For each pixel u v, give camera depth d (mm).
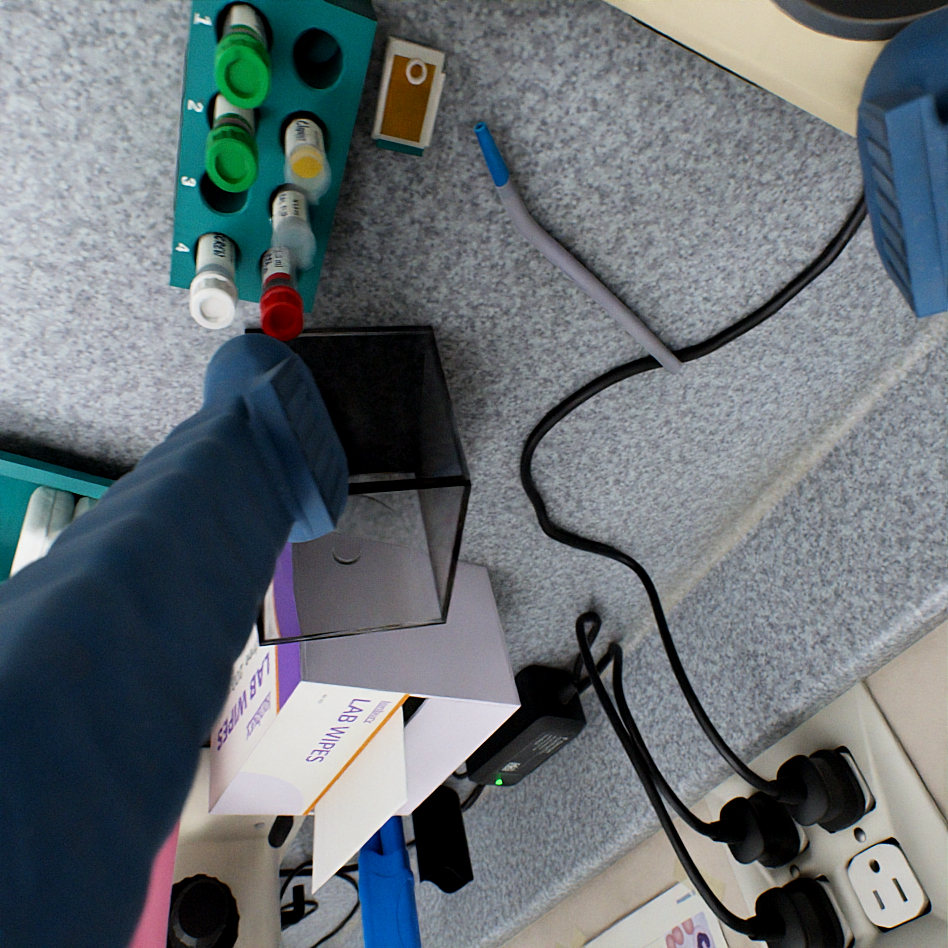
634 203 271
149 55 202
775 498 421
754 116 258
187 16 198
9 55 195
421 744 357
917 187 135
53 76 201
